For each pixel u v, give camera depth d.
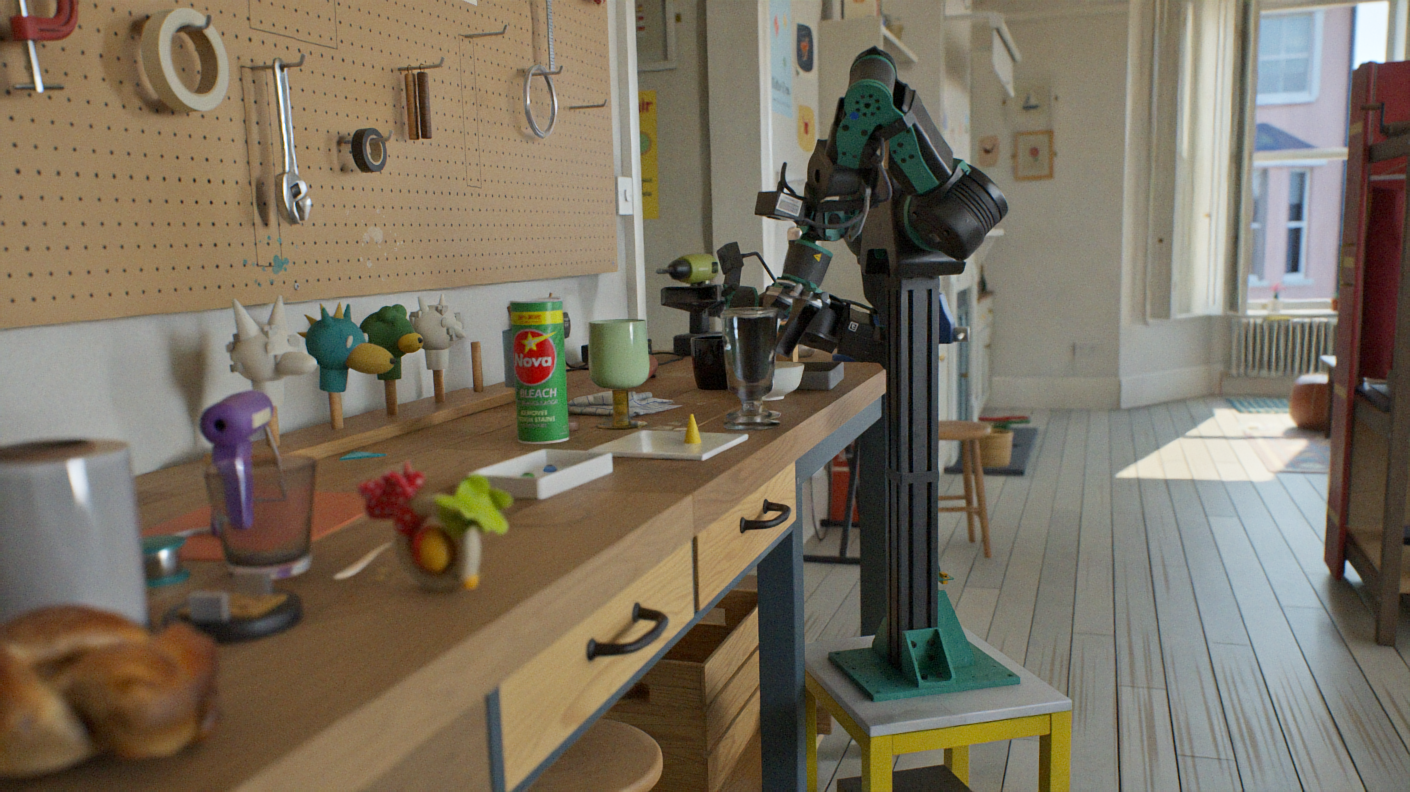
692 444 1.431
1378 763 2.580
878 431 2.562
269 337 1.401
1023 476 5.699
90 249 1.312
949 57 5.799
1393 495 3.218
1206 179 7.900
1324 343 7.982
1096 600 3.769
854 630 3.557
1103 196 7.521
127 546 0.742
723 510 1.287
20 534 0.696
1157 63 7.459
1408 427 3.179
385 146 1.757
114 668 0.562
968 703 1.750
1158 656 3.262
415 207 1.929
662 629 1.111
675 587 1.280
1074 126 7.506
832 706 1.836
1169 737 2.745
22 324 1.232
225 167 1.510
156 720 0.559
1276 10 7.906
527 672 0.949
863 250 1.816
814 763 2.035
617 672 1.129
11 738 0.544
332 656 0.743
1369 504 3.933
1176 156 7.435
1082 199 7.564
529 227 2.314
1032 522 4.798
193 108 1.380
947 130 5.795
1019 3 7.487
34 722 0.550
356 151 1.707
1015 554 4.333
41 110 1.247
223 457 1.057
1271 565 4.092
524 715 0.946
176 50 1.426
